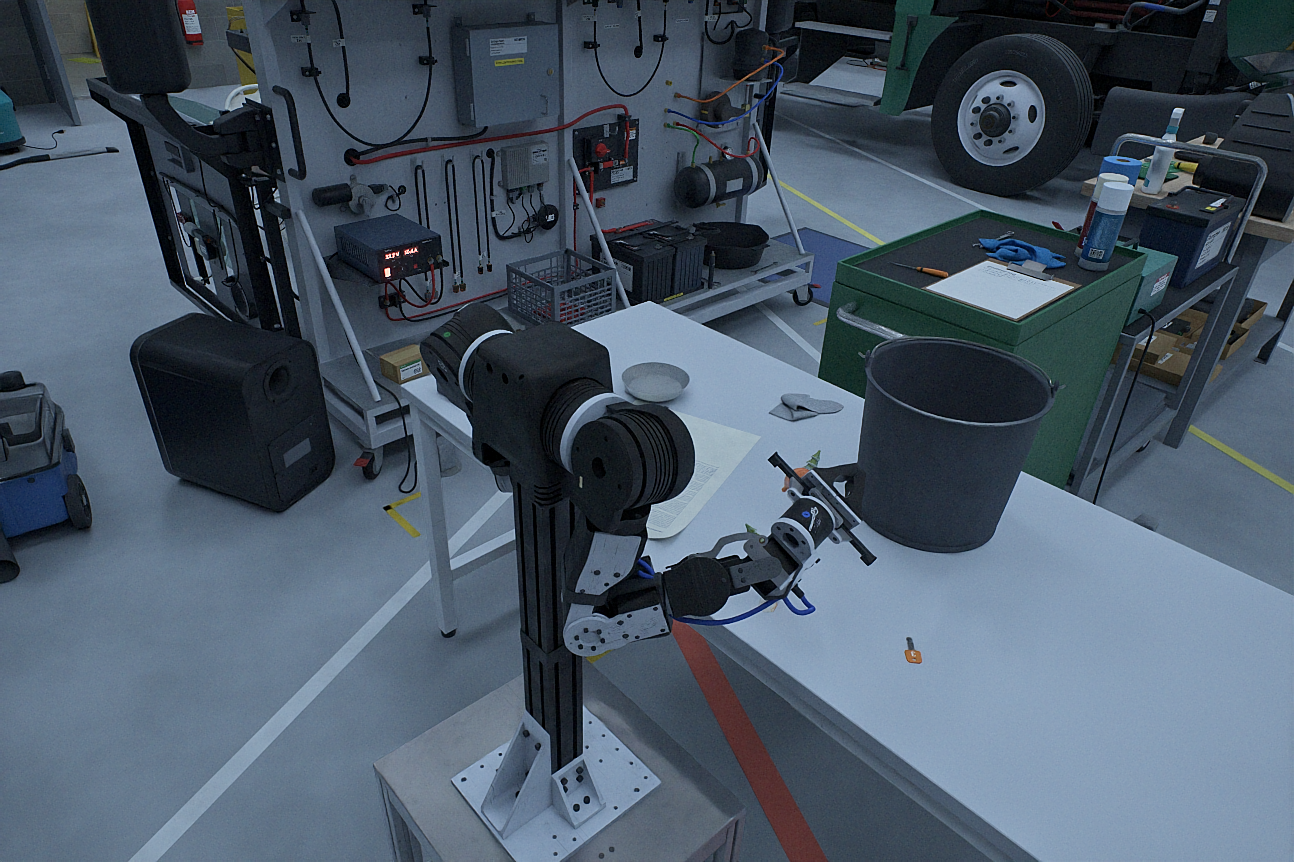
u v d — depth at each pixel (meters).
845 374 2.115
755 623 1.280
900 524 1.427
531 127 3.205
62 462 2.503
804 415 1.787
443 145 2.980
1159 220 2.535
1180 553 1.450
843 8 7.023
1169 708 1.165
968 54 5.707
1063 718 1.145
